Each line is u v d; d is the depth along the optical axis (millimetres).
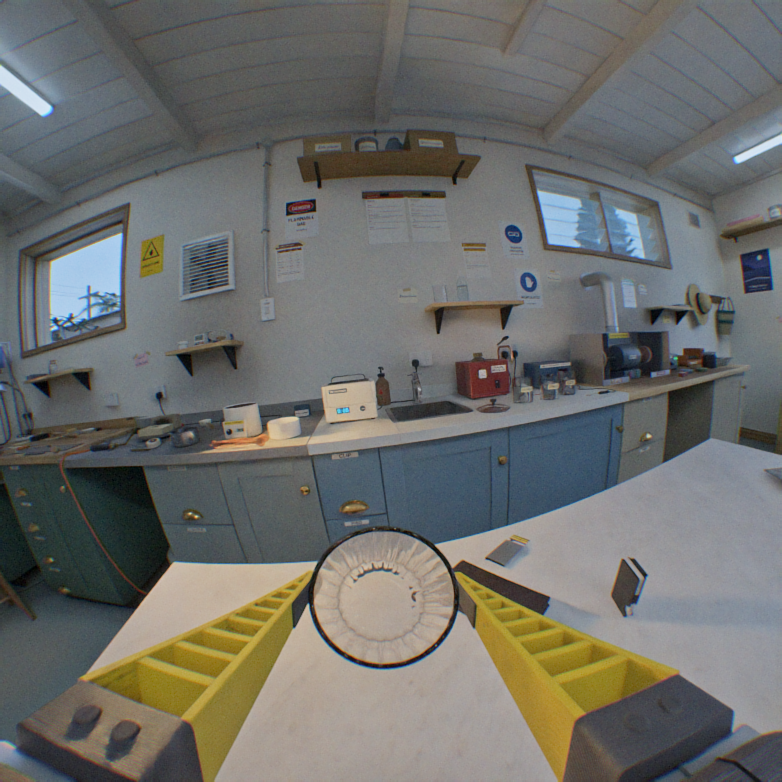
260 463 892
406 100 1250
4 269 990
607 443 1092
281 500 921
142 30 475
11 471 700
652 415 1118
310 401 1449
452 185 1444
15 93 401
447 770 155
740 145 1023
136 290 1247
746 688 123
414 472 974
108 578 827
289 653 321
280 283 1382
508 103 1246
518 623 69
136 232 1201
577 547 492
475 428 942
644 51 621
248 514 906
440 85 1130
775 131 786
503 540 578
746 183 1367
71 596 855
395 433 908
